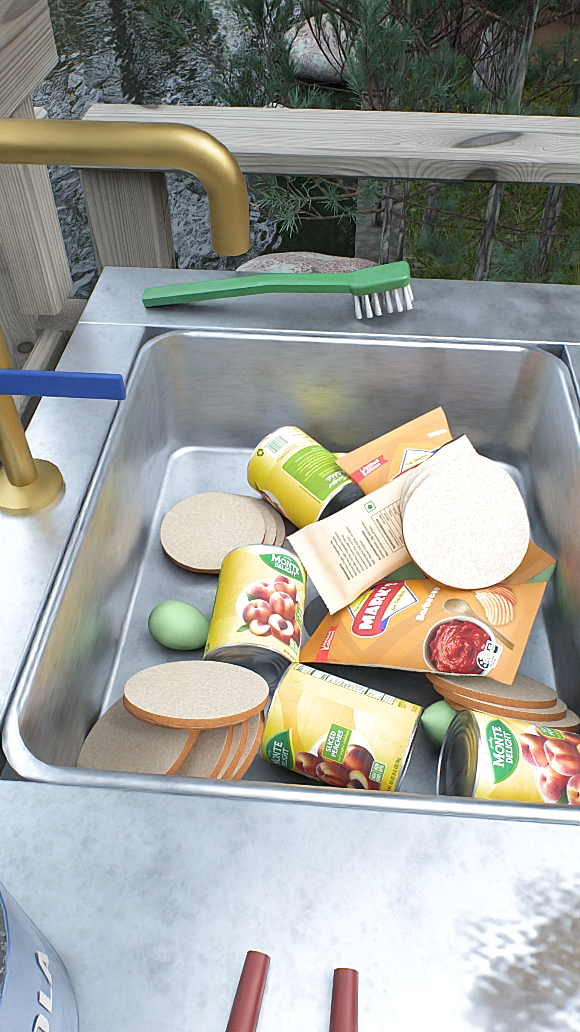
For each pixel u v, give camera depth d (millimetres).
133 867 404
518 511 619
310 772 552
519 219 3791
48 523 572
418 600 612
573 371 701
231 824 420
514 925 385
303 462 722
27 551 554
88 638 587
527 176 797
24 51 599
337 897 394
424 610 600
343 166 805
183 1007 361
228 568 649
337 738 537
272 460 735
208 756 538
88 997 363
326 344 739
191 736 543
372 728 536
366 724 538
